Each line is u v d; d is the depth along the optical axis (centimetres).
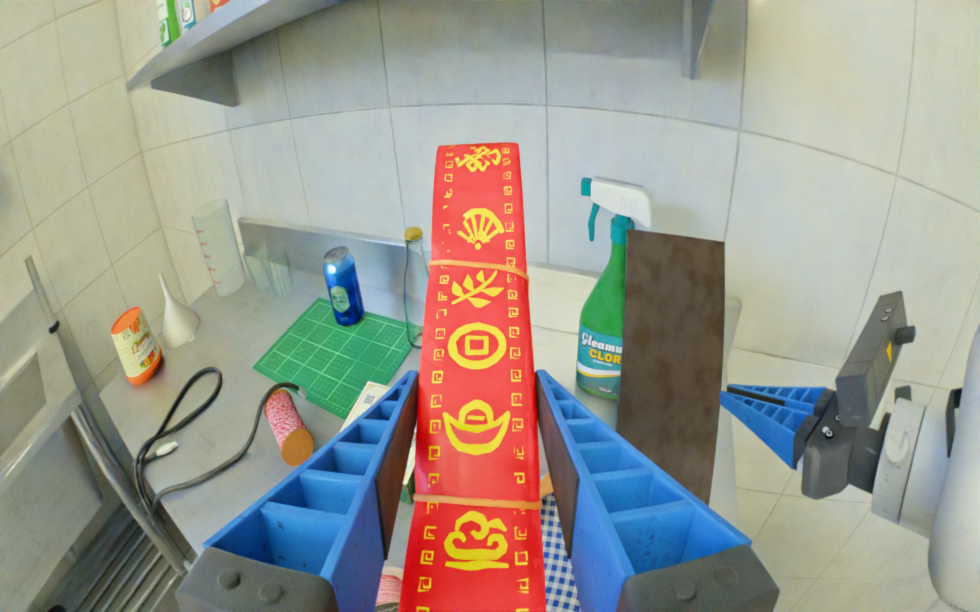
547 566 40.3
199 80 74.1
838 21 31.8
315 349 73.1
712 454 41.4
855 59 32.3
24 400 74.0
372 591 8.3
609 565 6.7
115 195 117.7
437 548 12.4
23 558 45.6
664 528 7.5
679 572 5.7
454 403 15.4
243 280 97.8
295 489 8.7
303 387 62.4
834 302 46.5
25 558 46.3
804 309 49.8
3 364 68.7
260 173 92.9
